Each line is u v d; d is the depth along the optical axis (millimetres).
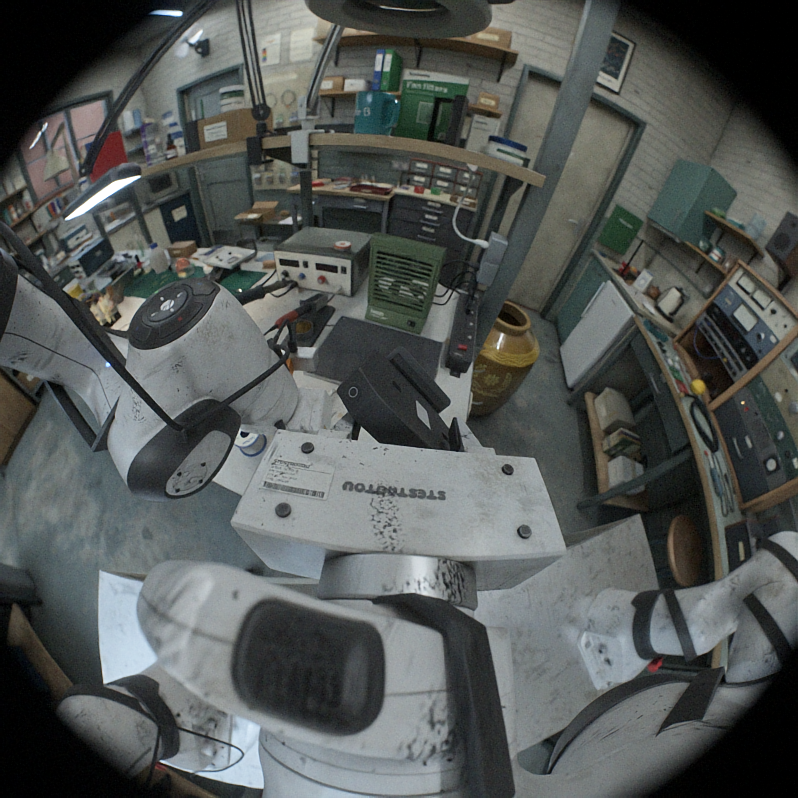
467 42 574
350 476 106
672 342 1025
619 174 1065
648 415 1410
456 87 286
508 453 1446
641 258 1488
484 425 1533
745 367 530
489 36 508
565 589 352
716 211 593
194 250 785
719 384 803
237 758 116
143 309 114
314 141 330
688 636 128
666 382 841
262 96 252
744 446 497
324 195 1467
